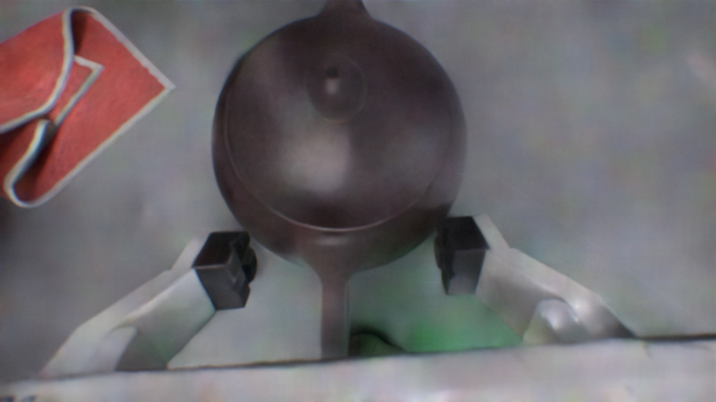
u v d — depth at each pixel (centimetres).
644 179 17.8
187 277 7.6
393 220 8.1
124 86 24.4
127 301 6.9
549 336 5.8
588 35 21.0
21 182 22.8
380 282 17.8
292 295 18.2
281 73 7.6
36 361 18.9
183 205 20.9
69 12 25.0
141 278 19.7
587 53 20.6
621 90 19.5
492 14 22.5
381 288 17.7
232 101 8.1
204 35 25.3
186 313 7.8
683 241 16.6
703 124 18.3
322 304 7.6
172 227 20.5
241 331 18.0
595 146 18.7
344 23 8.3
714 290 15.7
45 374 5.5
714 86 18.9
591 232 17.3
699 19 20.3
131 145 22.9
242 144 7.8
